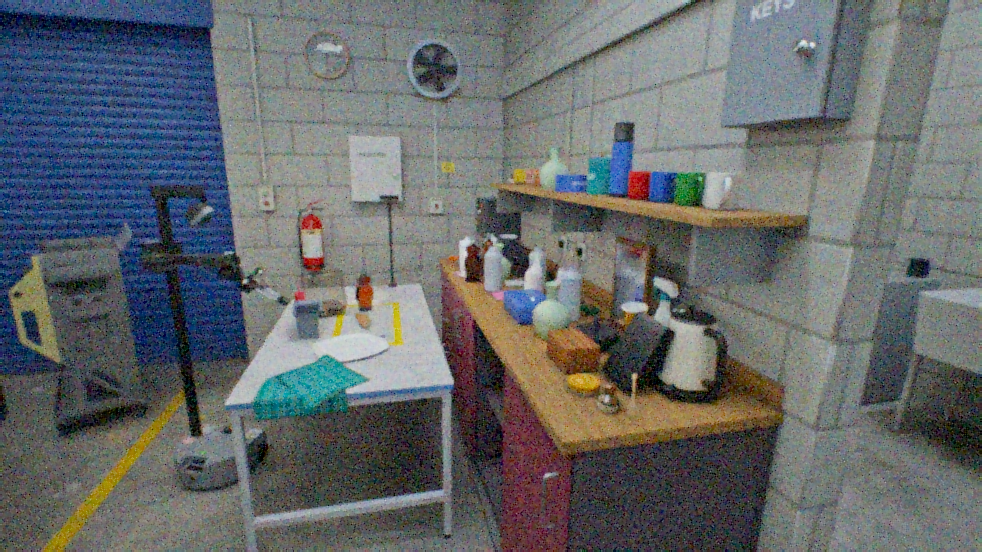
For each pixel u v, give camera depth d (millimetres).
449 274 2690
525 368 1445
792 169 1153
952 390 2823
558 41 2469
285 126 3313
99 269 2511
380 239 3657
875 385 3079
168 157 3312
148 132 3248
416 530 1977
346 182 3497
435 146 3572
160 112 3245
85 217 3271
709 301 1466
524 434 1405
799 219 1107
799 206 1138
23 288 2372
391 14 3307
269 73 3213
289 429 2716
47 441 2566
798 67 1021
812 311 1116
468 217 3782
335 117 3375
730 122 1222
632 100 1849
